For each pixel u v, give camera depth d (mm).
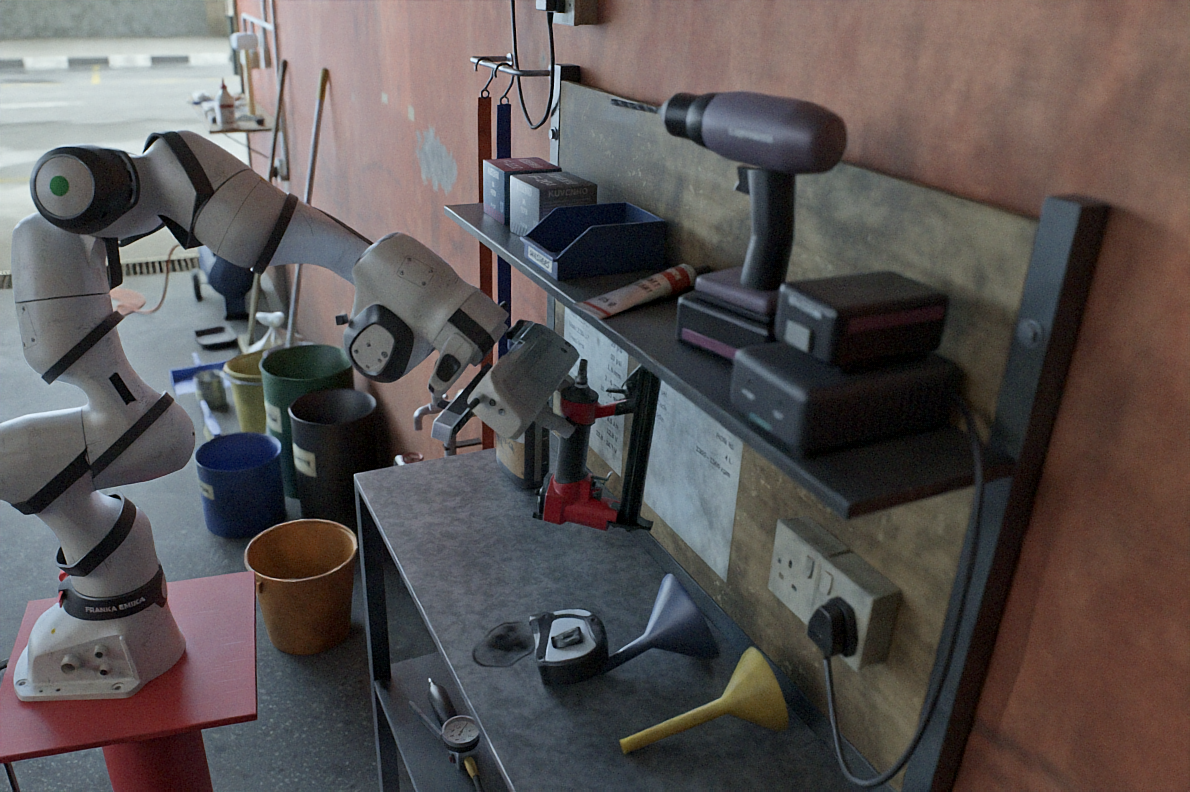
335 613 2401
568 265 1081
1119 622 699
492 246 1225
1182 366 627
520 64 1571
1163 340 636
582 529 1377
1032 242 682
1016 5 700
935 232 765
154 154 1103
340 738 2165
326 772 2071
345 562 2359
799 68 937
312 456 2789
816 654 1003
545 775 955
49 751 1163
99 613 1229
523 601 1216
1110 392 679
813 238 906
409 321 1102
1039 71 691
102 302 1164
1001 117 729
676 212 1127
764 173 807
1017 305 702
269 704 2252
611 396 1365
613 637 1158
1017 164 722
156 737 1205
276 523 2947
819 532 949
